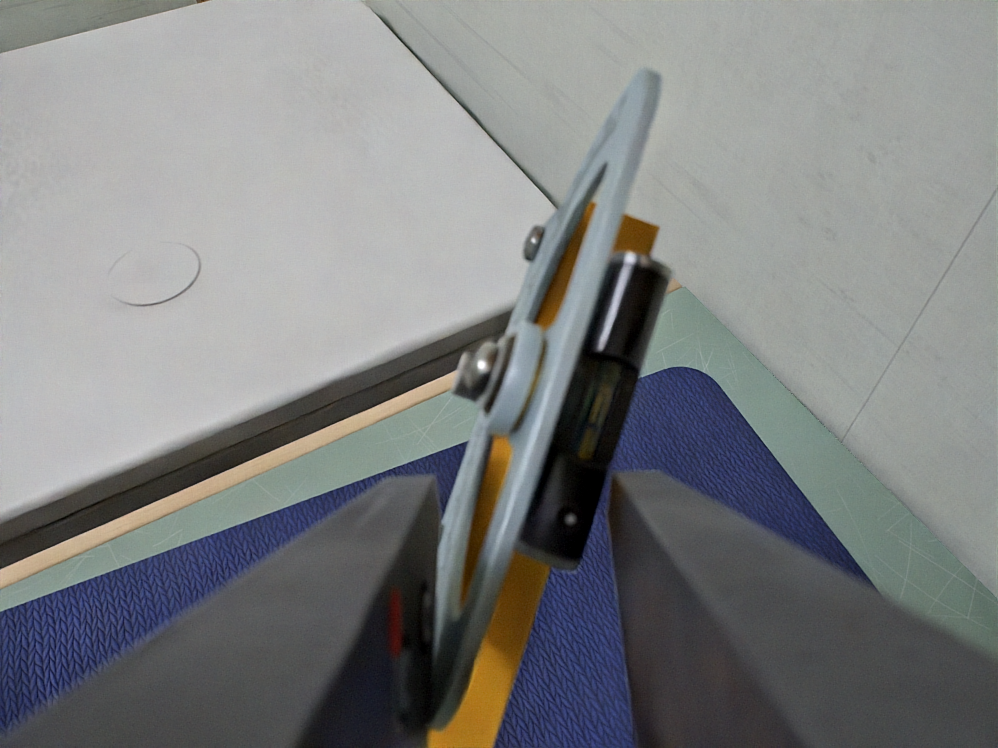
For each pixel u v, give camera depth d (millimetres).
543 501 101
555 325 97
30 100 630
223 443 442
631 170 90
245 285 497
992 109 289
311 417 468
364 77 644
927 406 371
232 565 374
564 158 590
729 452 409
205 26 699
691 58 422
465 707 127
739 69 394
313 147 586
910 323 361
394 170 567
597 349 102
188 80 645
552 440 102
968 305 330
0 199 554
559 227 124
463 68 689
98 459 418
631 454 409
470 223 530
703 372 442
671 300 483
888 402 392
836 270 389
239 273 504
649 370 449
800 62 359
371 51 669
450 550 120
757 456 407
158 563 375
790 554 67
